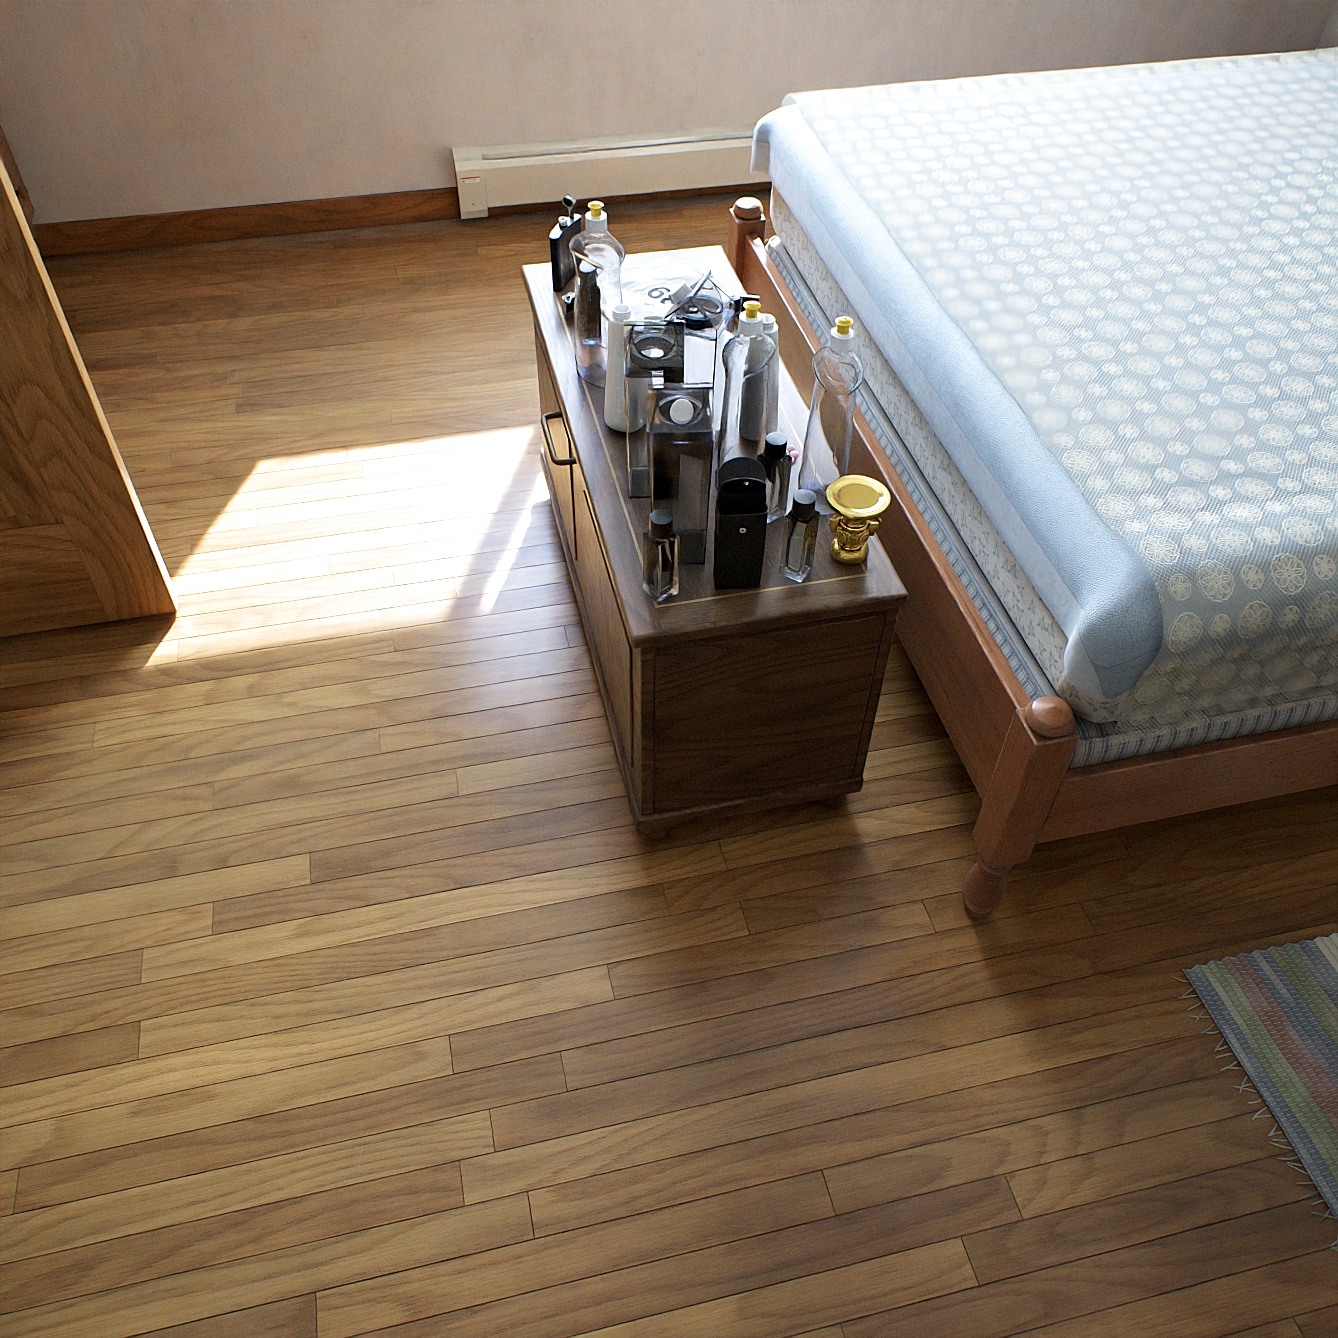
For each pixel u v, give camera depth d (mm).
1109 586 1316
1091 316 1674
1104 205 1899
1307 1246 1436
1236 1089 1569
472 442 2511
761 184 3318
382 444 2501
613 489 1649
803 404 1796
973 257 1783
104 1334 1350
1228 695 1410
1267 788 1628
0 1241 1416
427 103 2968
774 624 1493
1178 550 1304
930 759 1943
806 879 1781
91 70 2744
